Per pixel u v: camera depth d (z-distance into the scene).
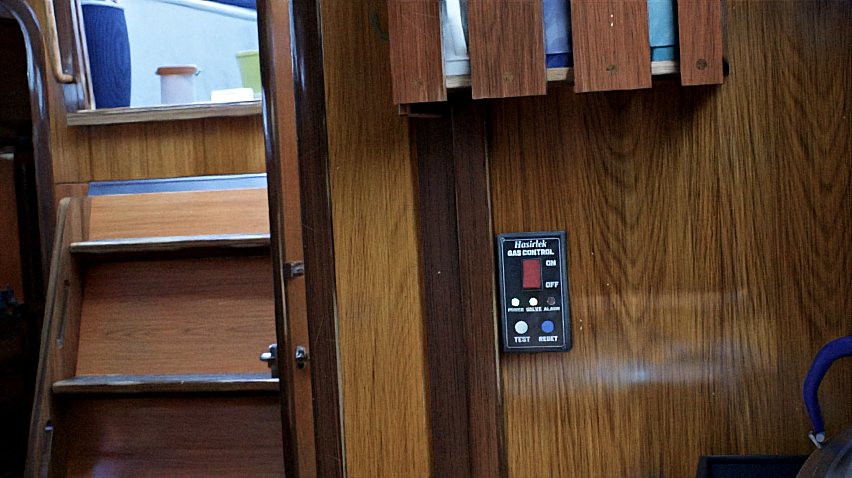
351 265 1.593
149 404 3.278
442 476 1.587
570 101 1.537
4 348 4.958
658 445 1.540
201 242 3.259
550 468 1.568
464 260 1.556
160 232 3.389
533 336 1.546
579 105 1.535
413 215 1.574
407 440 1.591
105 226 3.427
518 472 1.576
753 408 1.515
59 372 3.268
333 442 1.611
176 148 3.448
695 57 1.347
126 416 3.283
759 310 1.507
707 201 1.511
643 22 1.356
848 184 1.478
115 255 3.373
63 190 3.521
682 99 1.510
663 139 1.517
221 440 3.215
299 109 1.594
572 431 1.559
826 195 1.484
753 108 1.495
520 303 1.546
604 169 1.533
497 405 1.559
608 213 1.535
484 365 1.558
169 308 3.331
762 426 1.514
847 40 1.469
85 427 3.299
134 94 3.918
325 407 1.610
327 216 1.595
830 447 1.226
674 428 1.535
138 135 3.467
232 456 3.199
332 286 1.599
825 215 1.485
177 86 3.524
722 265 1.512
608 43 1.365
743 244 1.506
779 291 1.501
